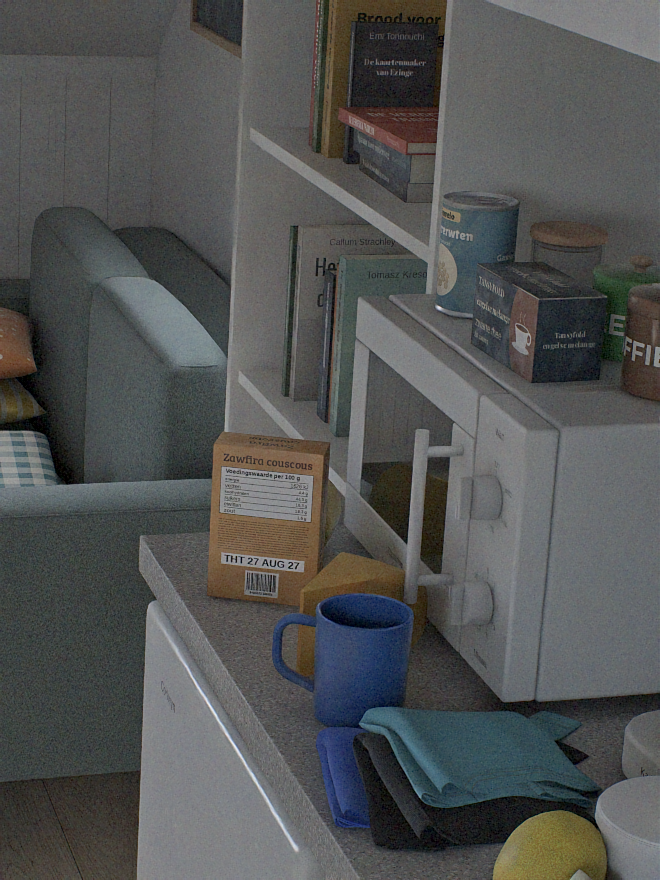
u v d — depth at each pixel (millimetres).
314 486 2087
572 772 1790
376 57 2829
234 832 1964
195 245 4476
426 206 2634
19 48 4624
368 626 1909
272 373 3182
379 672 1842
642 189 2424
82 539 3324
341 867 1667
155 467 3497
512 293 1987
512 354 1993
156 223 4793
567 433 1840
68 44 4637
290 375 3063
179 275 4120
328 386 2954
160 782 2235
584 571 1885
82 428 4053
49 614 3341
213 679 2016
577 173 2395
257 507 2101
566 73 2357
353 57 2821
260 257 3151
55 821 3609
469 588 1913
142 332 3601
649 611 1916
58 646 3361
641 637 1922
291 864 1795
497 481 1888
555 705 1941
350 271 2848
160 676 2219
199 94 4402
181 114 4547
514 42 2329
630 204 2425
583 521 1870
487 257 2149
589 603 1896
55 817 3622
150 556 2242
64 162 4756
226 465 2095
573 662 1909
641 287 1956
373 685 1844
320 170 2811
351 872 1644
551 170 2385
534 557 1868
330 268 3012
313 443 2109
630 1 1767
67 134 4737
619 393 1946
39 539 3305
